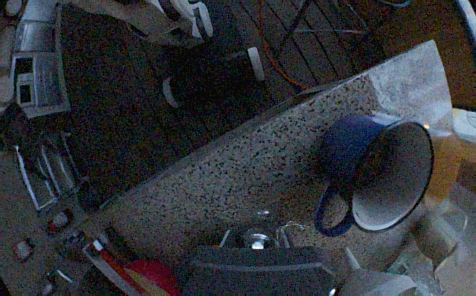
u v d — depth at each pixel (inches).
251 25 35.70
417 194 3.29
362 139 3.68
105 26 38.67
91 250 11.73
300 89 38.36
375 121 3.84
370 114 5.68
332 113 5.92
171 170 28.64
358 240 7.24
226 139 39.53
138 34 15.94
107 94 44.86
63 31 39.75
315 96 6.31
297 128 6.24
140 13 12.02
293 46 35.87
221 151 6.83
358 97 5.61
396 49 24.55
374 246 7.28
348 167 3.84
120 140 48.31
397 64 4.88
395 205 3.96
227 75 32.38
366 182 6.00
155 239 8.92
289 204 7.08
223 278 3.19
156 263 9.08
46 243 26.11
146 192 7.95
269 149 6.58
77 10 36.42
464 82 8.62
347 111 5.81
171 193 7.71
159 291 7.49
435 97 4.71
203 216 7.80
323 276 3.28
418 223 6.48
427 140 2.83
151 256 9.63
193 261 3.69
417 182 3.44
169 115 43.92
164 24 15.66
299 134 6.29
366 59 33.60
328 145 5.45
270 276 3.22
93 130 49.43
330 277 3.26
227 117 42.27
